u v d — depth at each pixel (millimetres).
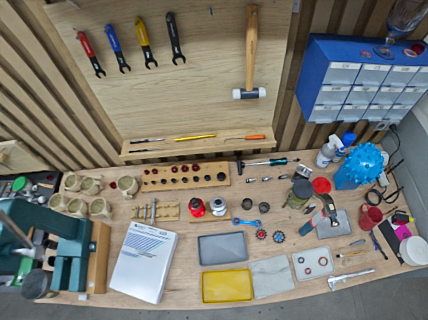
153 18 484
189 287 824
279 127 993
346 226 906
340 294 1478
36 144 907
